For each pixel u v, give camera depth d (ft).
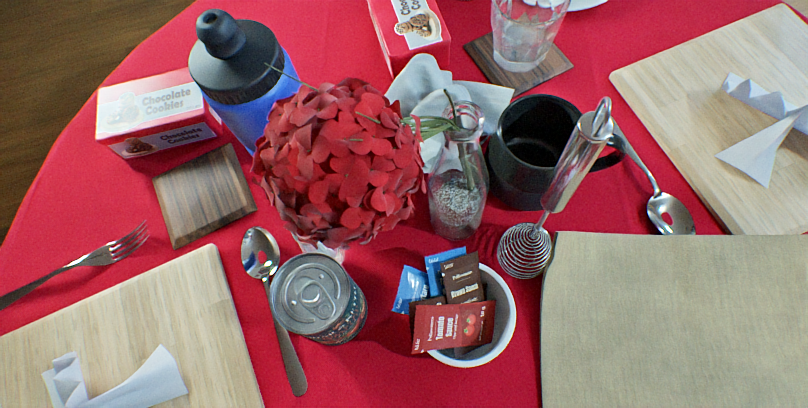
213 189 1.708
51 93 5.193
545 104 1.484
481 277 1.448
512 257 1.553
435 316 1.294
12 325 1.579
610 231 1.565
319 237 0.761
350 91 0.714
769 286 1.415
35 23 5.658
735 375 1.348
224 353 1.454
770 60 1.747
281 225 1.660
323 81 1.906
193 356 1.457
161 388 1.391
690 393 1.341
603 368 1.384
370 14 2.007
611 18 1.931
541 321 1.423
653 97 1.718
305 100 0.697
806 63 1.730
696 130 1.651
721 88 1.713
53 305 1.599
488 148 1.513
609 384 1.366
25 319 1.585
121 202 1.744
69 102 5.123
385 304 1.520
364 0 2.071
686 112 1.683
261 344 1.496
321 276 1.239
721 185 1.561
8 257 1.683
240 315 1.539
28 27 5.639
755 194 1.540
